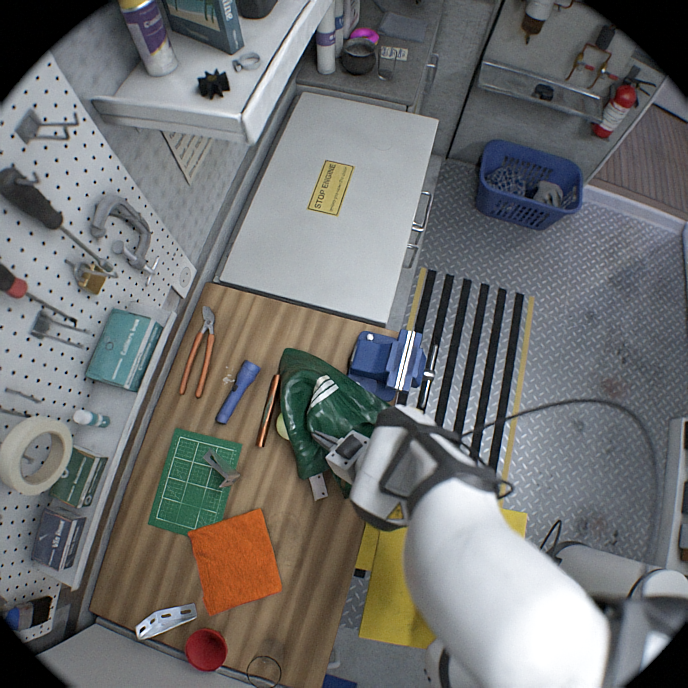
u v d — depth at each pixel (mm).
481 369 1898
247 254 1053
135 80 526
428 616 277
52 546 537
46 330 507
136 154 619
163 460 893
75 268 520
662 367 1915
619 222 2165
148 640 794
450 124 2025
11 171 356
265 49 543
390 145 1167
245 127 478
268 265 1044
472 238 2103
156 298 777
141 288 716
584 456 1785
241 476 887
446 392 1862
